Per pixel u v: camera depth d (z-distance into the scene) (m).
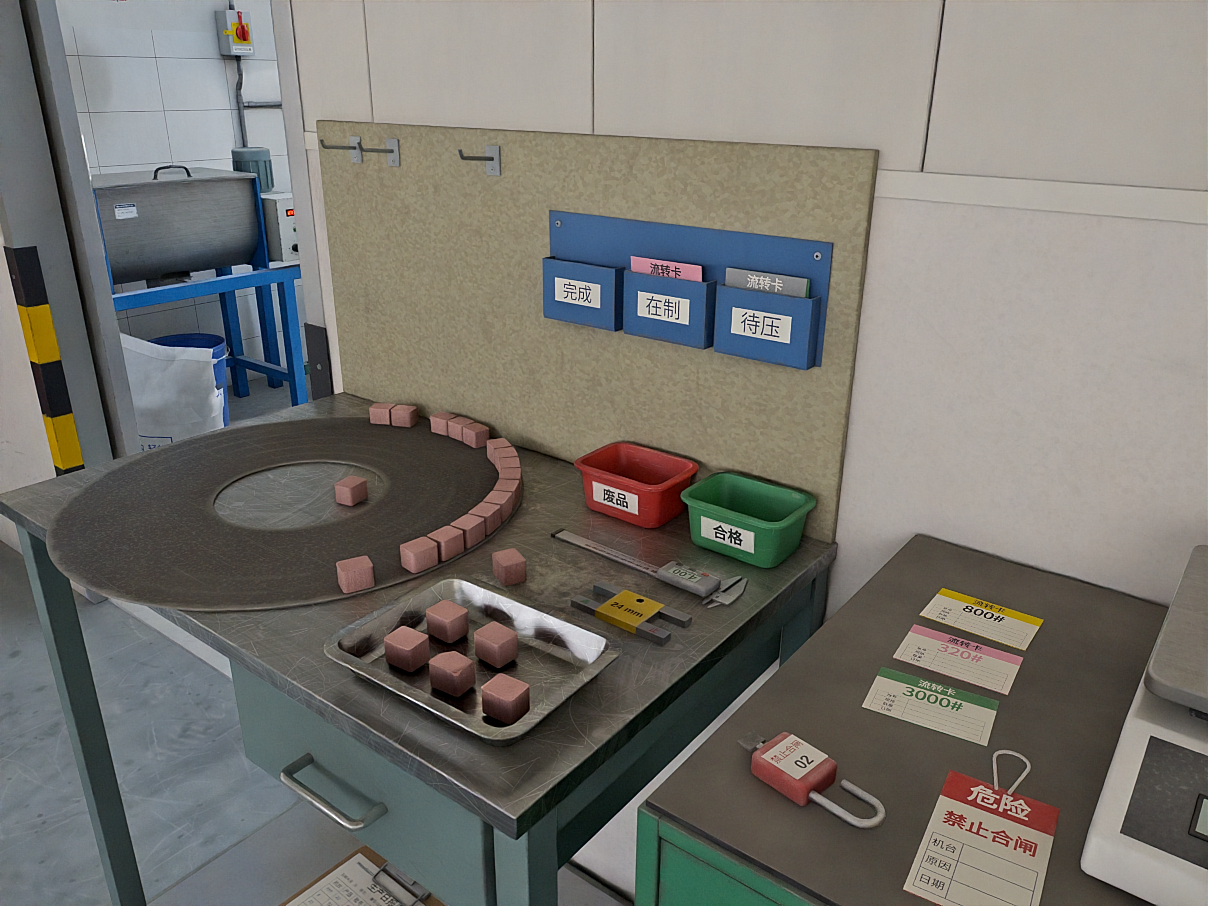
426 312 1.337
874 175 0.893
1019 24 0.788
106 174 3.446
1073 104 0.781
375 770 0.769
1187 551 0.829
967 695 0.718
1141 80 0.748
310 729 0.819
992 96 0.817
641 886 0.636
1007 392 0.884
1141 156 0.763
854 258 0.924
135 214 3.236
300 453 1.265
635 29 1.013
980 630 0.803
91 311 2.335
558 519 1.091
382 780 0.767
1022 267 0.843
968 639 0.792
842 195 0.913
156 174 3.280
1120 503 0.851
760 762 0.624
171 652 2.322
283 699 0.834
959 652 0.772
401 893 1.443
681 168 1.014
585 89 1.075
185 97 3.837
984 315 0.876
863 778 0.633
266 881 1.467
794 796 0.607
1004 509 0.919
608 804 0.842
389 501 1.125
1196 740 0.558
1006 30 0.796
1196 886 0.508
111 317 2.346
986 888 0.547
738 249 0.998
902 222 0.898
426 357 1.367
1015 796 0.617
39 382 2.302
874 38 0.864
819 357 0.977
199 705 2.128
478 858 0.711
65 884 1.656
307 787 0.794
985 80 0.817
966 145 0.842
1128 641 0.792
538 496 1.150
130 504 1.111
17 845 1.738
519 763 0.702
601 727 0.742
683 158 1.008
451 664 0.773
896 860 0.567
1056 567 0.904
